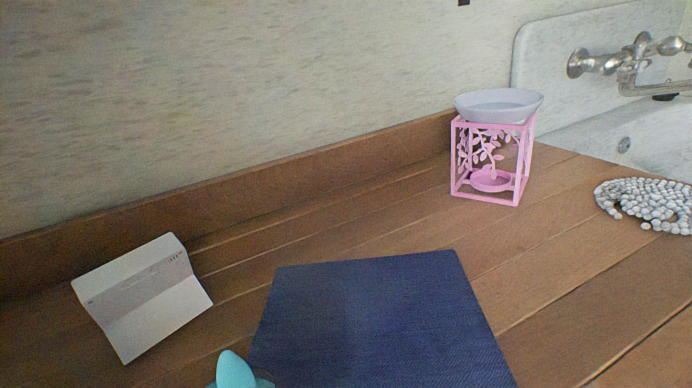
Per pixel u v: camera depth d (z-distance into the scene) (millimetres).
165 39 365
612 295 275
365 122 513
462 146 592
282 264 369
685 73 875
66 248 380
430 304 290
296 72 439
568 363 231
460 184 466
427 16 492
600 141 660
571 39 603
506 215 393
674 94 736
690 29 808
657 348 232
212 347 283
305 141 481
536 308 274
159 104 386
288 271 355
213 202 435
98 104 361
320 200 487
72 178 376
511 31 571
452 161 425
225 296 336
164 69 375
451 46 529
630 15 650
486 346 249
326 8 426
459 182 468
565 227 359
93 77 351
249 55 407
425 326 271
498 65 586
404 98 527
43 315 348
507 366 233
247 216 463
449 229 384
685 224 323
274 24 407
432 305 289
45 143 354
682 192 375
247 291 339
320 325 286
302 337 278
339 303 305
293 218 452
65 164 368
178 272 308
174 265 299
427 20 494
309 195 494
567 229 356
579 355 235
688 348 229
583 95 679
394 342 262
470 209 414
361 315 290
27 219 372
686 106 728
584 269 304
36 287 382
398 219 416
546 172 470
